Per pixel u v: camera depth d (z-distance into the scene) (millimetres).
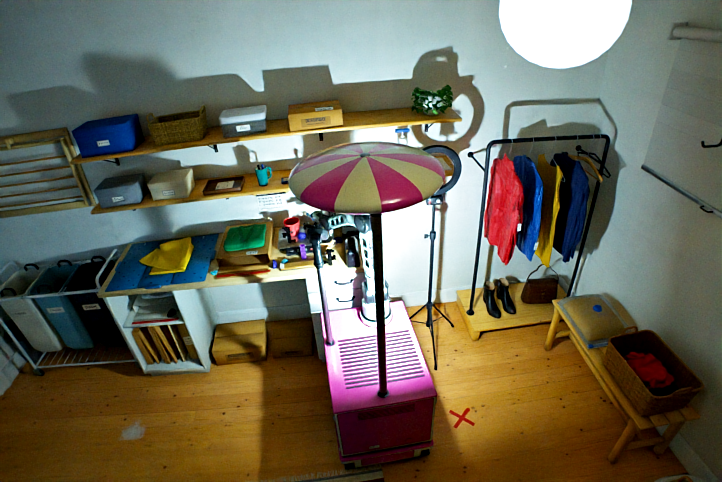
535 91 2622
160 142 2317
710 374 1984
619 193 2602
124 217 2833
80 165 2574
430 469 2323
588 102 2689
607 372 2269
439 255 3278
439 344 3142
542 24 710
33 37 2141
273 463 2405
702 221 1959
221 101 2479
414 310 3475
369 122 2390
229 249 2615
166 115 2394
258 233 2713
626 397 2116
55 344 2923
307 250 2686
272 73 2422
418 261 3291
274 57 2372
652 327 2397
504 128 2749
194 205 2843
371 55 2420
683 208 2074
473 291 3085
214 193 2517
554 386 2733
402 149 1647
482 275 3434
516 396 2697
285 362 3081
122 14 2138
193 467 2389
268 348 3207
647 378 2041
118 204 2488
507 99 2639
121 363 3120
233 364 3084
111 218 2825
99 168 2616
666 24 2016
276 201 2890
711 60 1775
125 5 2115
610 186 2689
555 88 2620
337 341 2391
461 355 3036
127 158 2603
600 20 679
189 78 2380
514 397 2691
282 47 2345
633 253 2524
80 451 2480
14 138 2416
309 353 3108
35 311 2731
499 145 2815
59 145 2497
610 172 2670
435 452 2412
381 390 2036
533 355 2978
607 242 2793
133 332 2766
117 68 2293
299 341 3121
